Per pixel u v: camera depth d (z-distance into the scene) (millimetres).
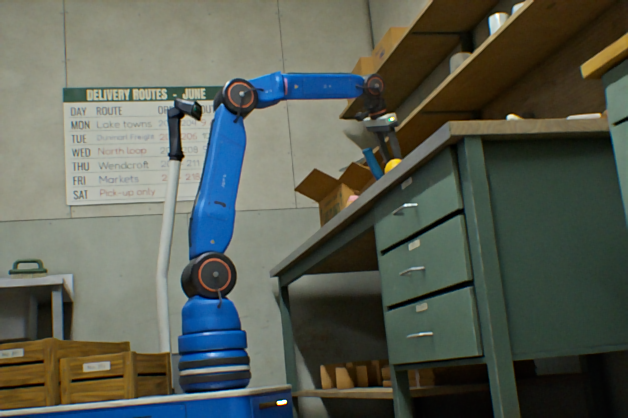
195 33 4671
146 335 4249
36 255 4224
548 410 3054
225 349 2288
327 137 4697
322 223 3958
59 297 3475
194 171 4486
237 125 2508
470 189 1933
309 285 4484
